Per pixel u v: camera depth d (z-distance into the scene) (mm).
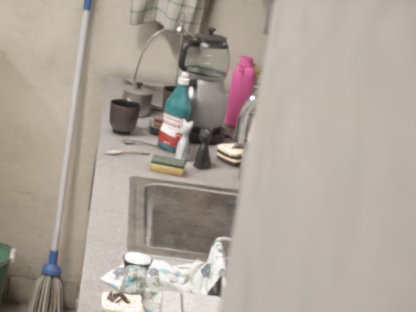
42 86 4012
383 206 137
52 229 4169
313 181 181
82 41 3902
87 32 3964
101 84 4020
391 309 127
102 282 2295
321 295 164
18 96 4018
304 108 198
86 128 4064
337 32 179
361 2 164
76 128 4062
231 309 254
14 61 3981
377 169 142
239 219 261
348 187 156
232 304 254
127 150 3145
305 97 199
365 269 141
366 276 140
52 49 3975
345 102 166
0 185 4110
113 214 2678
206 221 2974
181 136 3216
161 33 3978
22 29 3949
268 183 227
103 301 2112
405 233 126
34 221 4156
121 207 2733
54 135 4066
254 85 3738
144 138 3325
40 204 4138
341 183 161
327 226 166
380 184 140
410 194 126
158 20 3922
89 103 4038
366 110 152
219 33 3989
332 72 178
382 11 151
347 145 161
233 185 3036
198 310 1730
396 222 130
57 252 4037
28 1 3922
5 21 3938
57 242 4031
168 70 4018
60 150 4083
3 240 4172
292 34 222
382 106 144
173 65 4013
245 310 234
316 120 186
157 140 3327
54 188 4123
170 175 3031
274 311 200
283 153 214
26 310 4187
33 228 4164
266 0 3963
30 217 4151
